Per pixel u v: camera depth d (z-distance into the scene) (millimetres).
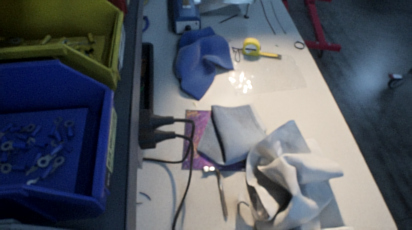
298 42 867
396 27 2547
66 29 312
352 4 2755
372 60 2221
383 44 2366
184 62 722
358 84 2039
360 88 2014
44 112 235
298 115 690
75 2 286
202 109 687
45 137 220
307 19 2532
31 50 210
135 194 246
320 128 668
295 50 845
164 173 579
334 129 668
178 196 550
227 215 525
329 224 528
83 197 168
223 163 582
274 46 851
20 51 209
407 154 1679
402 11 2740
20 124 226
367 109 1892
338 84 2027
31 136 220
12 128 217
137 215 523
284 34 892
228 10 962
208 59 740
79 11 296
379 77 2100
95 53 301
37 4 281
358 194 568
